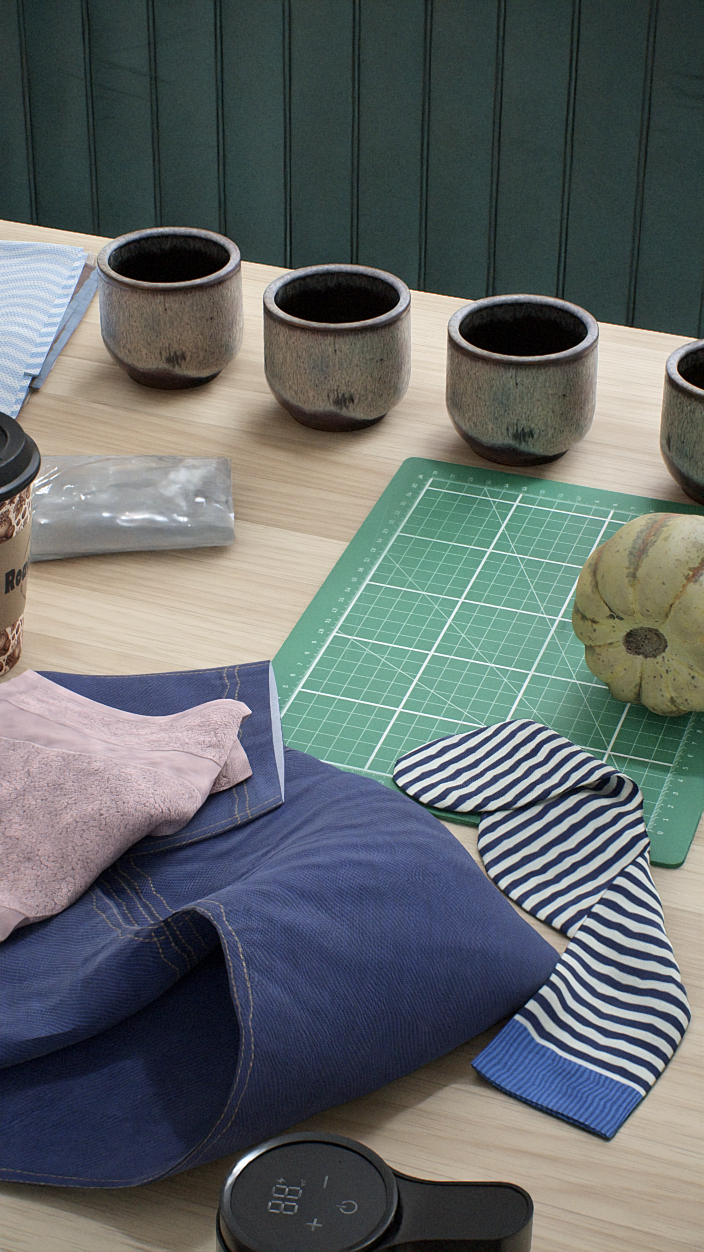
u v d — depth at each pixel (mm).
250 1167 782
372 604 1236
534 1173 919
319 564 1271
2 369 1419
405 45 2931
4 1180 908
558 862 1067
